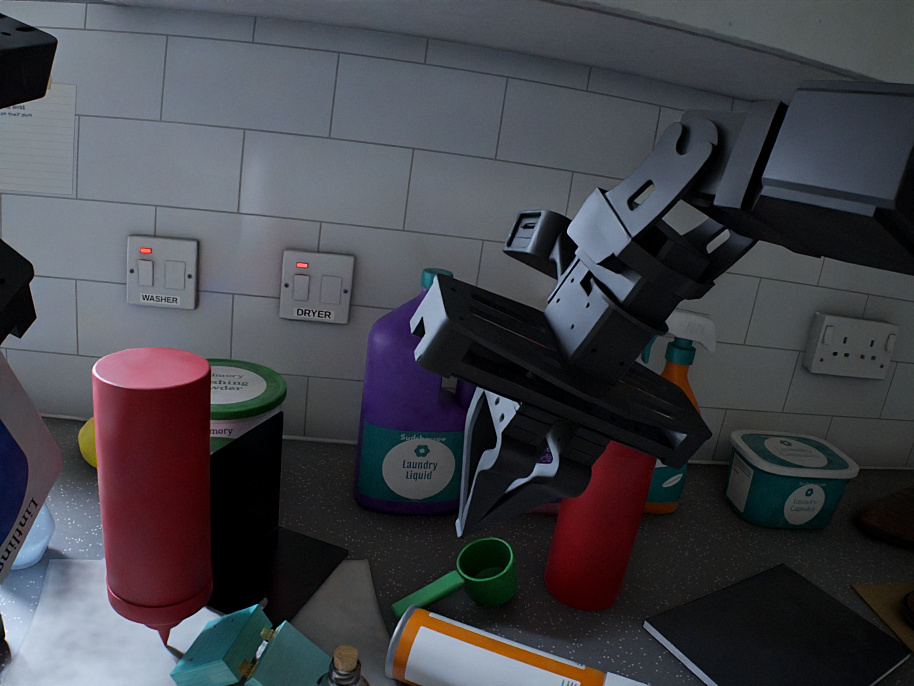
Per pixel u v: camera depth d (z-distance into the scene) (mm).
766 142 218
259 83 728
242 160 752
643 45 571
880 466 1029
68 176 725
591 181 818
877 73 495
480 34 660
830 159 172
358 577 614
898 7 479
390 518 722
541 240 337
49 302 766
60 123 705
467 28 634
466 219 811
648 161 257
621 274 272
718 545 752
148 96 713
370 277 816
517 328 286
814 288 909
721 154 234
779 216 207
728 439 965
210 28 701
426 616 493
